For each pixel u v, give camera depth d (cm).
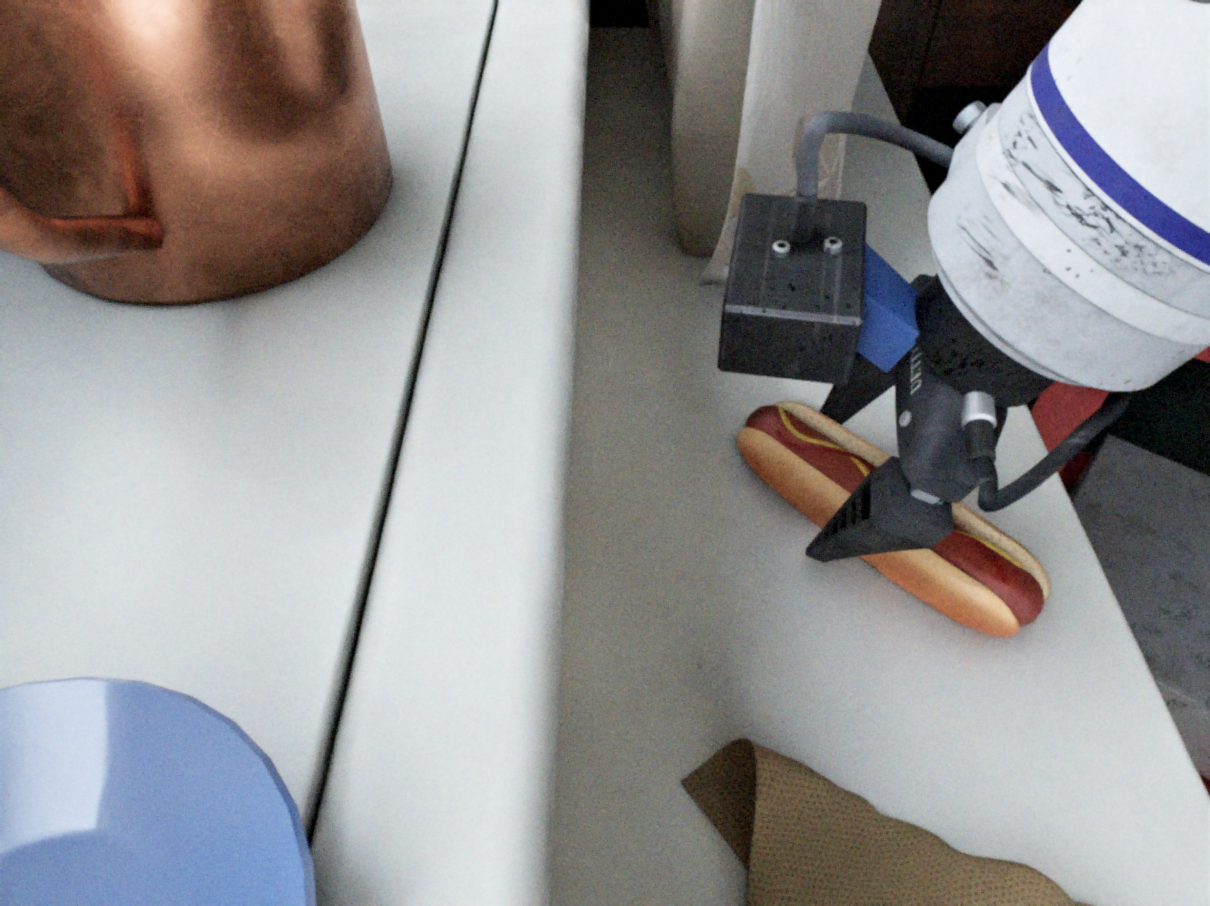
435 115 27.6
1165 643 85.5
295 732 13.9
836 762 32.3
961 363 29.3
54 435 18.3
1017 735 33.0
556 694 15.4
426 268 22.2
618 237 54.9
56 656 14.8
